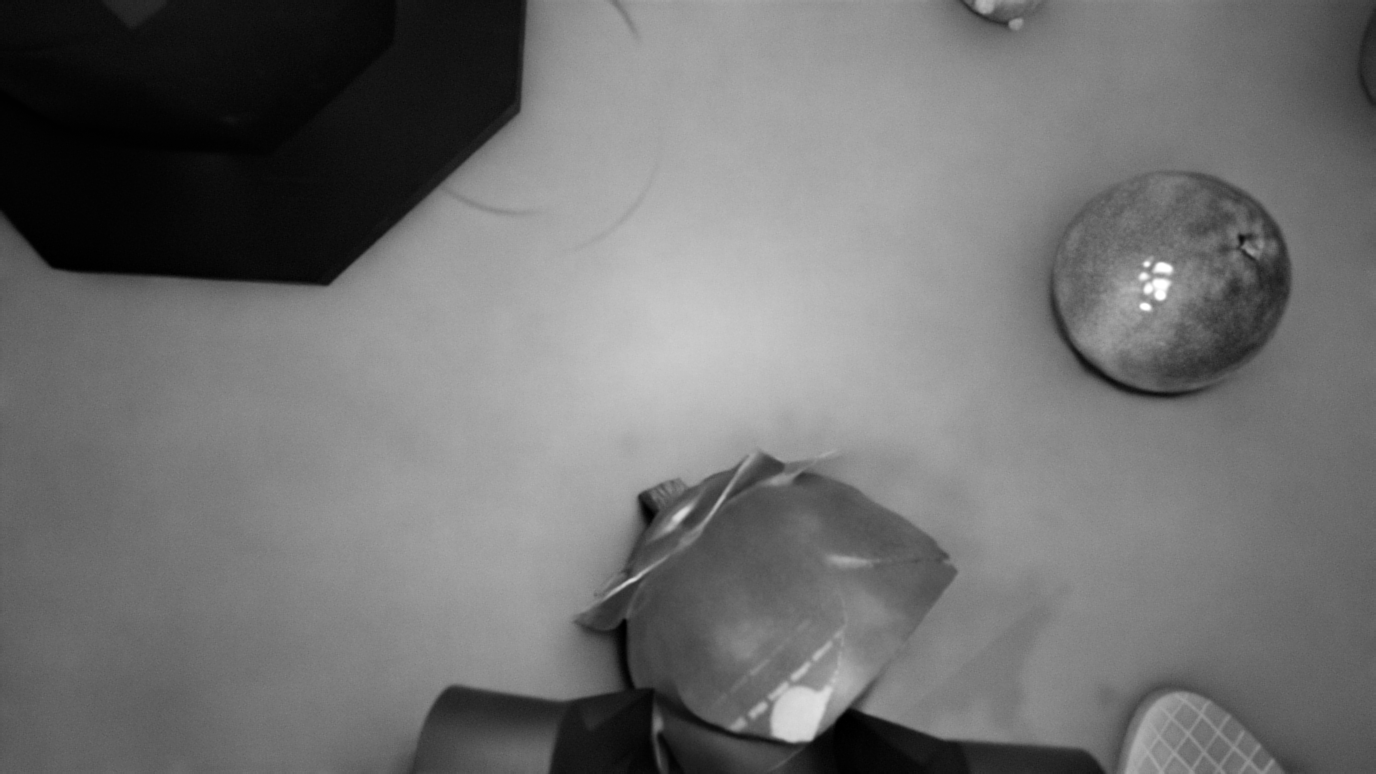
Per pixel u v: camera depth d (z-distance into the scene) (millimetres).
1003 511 261
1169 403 262
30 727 253
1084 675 263
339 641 255
